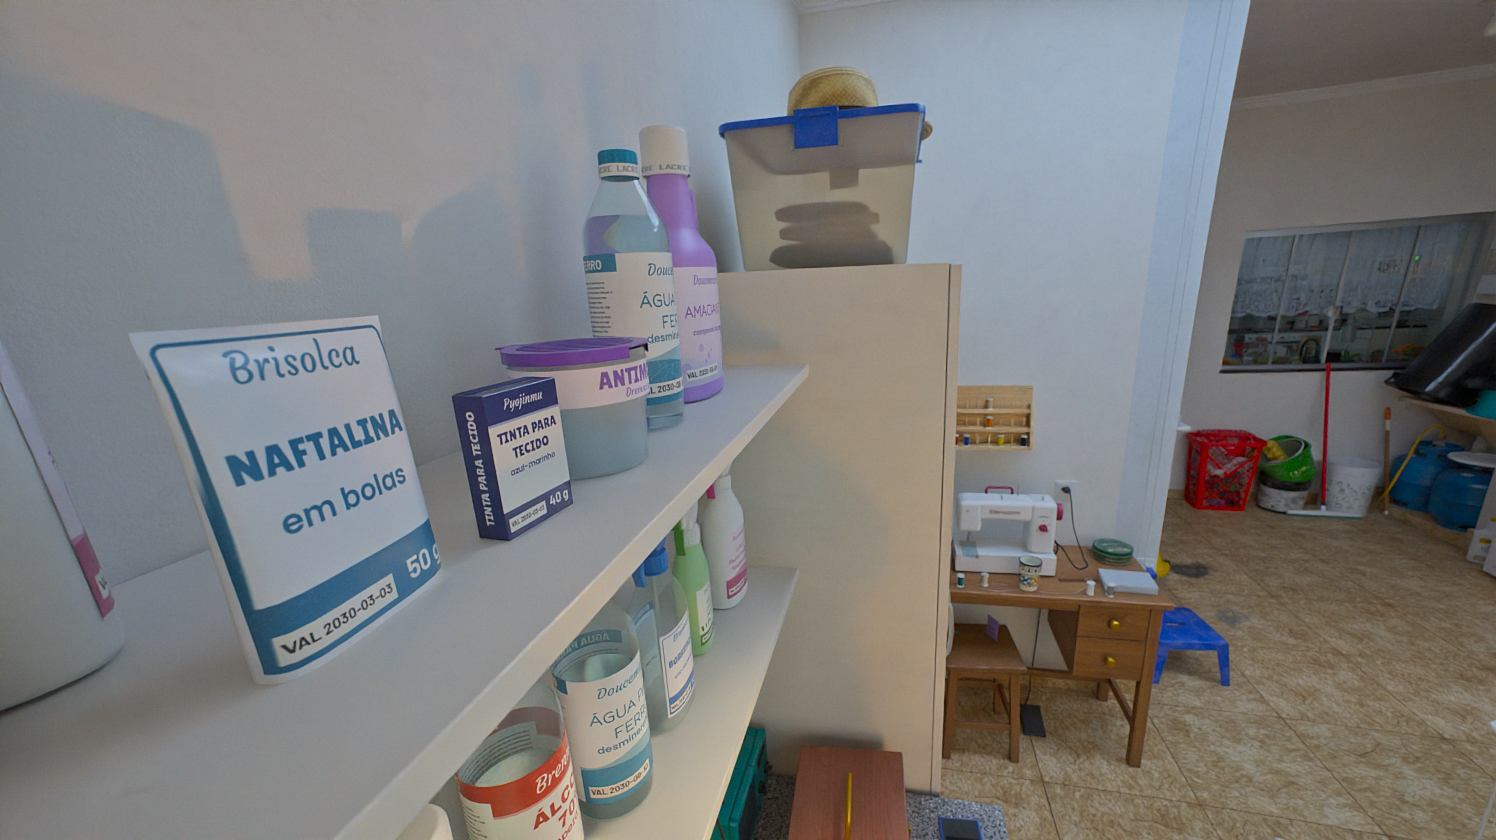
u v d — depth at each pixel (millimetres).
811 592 1129
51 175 285
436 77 503
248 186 362
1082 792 2208
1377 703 2605
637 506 376
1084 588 2198
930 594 1079
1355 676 2768
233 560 205
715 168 1256
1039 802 2173
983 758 2377
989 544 2403
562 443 373
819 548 1100
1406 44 3256
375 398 260
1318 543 4019
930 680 1129
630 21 857
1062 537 2564
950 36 2140
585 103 738
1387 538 4056
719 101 1277
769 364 1022
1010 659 2280
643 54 901
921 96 2211
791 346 1005
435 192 502
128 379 309
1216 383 4585
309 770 178
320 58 406
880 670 1146
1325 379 4432
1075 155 2161
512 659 226
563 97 690
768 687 1213
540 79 646
